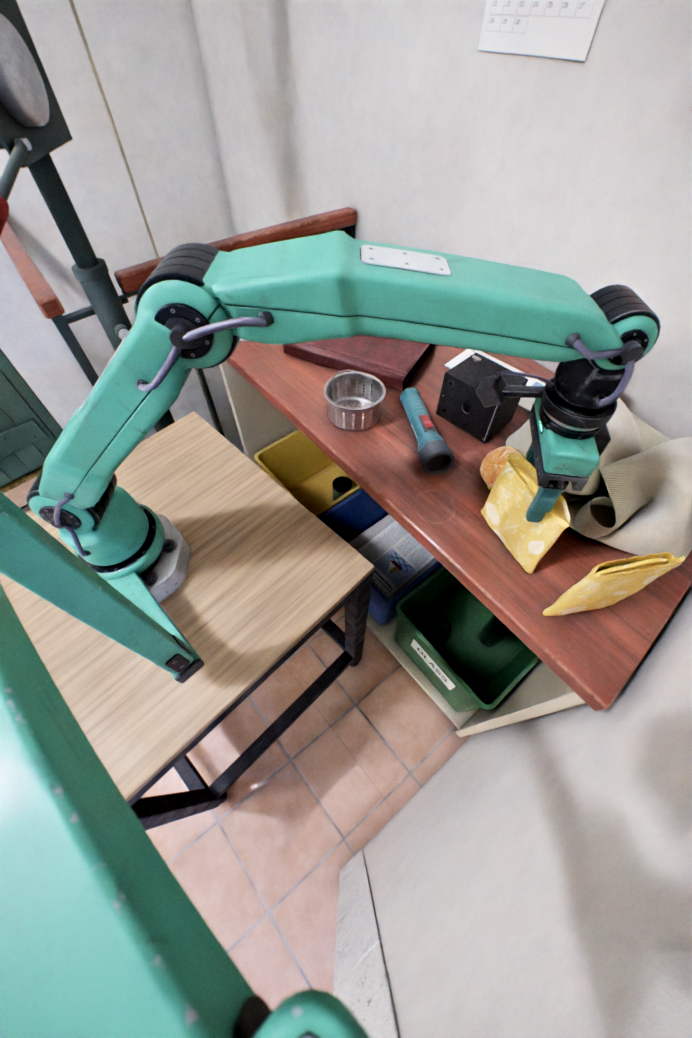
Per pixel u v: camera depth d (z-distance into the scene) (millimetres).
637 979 179
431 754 1081
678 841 230
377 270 242
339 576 655
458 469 648
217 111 1212
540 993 216
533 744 615
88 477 388
